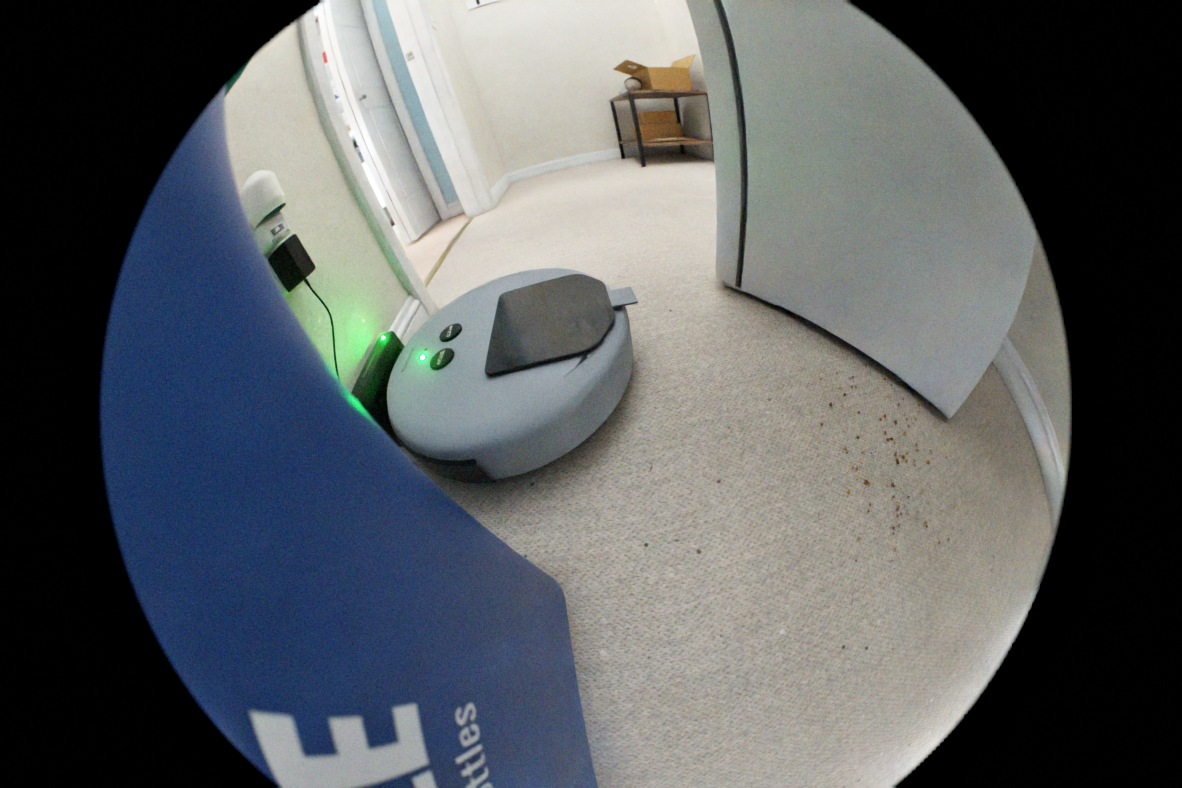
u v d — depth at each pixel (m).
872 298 0.245
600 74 1.082
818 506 0.230
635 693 0.174
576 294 0.348
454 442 0.259
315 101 0.145
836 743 0.071
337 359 0.321
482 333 0.350
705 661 0.179
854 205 0.191
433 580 0.074
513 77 1.043
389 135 0.822
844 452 0.251
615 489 0.294
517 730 0.075
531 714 0.093
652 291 0.482
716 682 0.164
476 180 1.058
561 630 0.192
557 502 0.298
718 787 0.087
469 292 0.436
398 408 0.305
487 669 0.080
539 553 0.269
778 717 0.122
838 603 0.169
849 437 0.259
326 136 0.216
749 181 0.282
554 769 0.078
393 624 0.050
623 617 0.219
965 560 0.107
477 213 1.182
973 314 0.114
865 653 0.125
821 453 0.260
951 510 0.153
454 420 0.272
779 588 0.199
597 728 0.157
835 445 0.259
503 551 0.139
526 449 0.266
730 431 0.303
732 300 0.432
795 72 0.111
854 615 0.155
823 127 0.148
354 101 0.518
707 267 0.503
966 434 0.185
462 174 1.012
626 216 0.743
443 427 0.270
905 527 0.178
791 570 0.205
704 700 0.156
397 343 0.400
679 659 0.186
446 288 0.687
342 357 0.332
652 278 0.508
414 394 0.311
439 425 0.273
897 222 0.156
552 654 0.154
